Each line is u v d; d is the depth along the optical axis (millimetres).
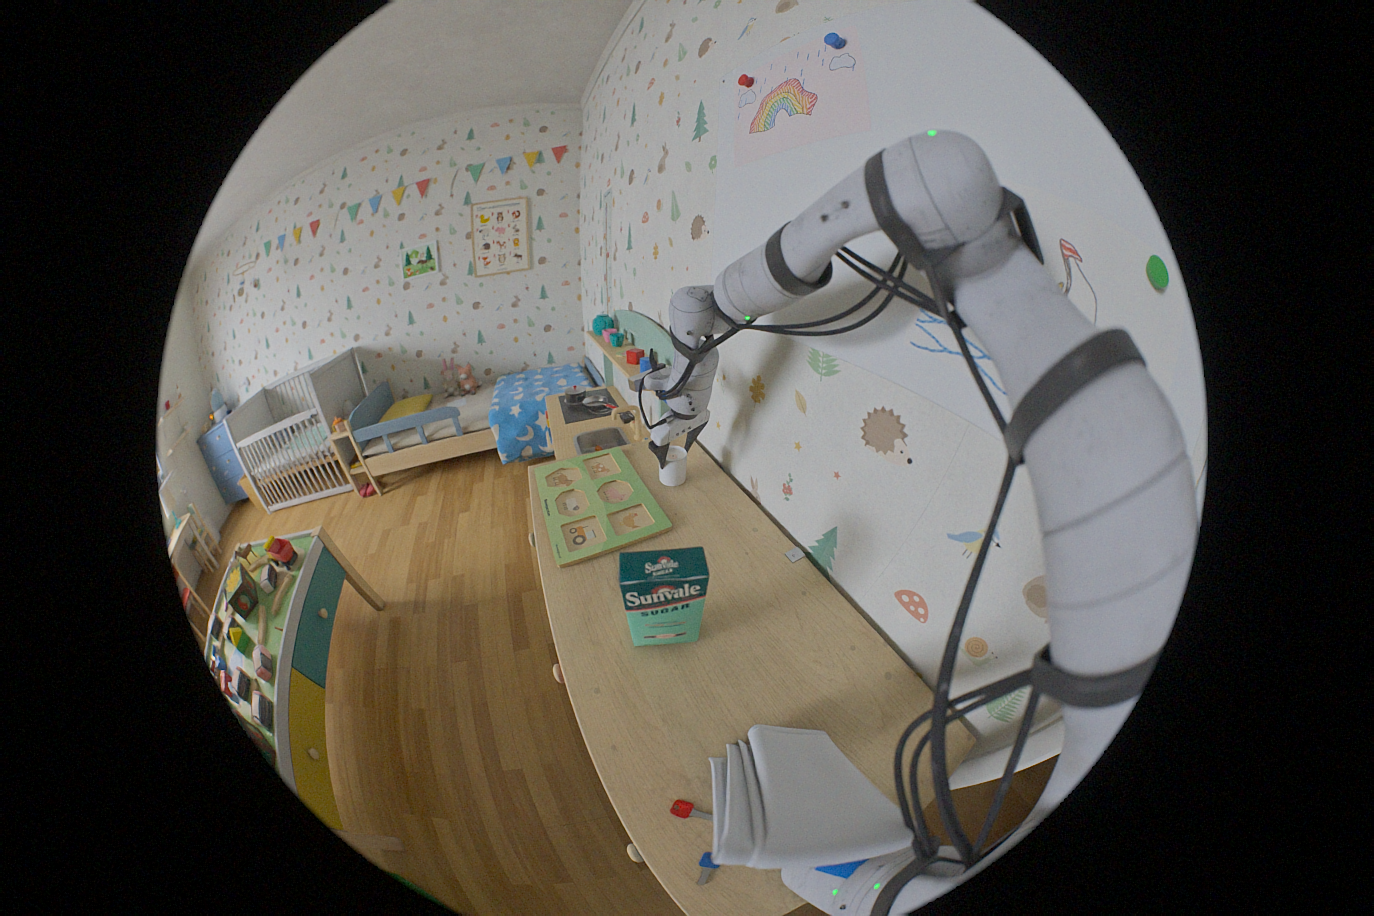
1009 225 83
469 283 1709
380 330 1492
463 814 262
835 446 424
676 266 740
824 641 361
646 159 737
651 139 675
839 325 357
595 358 2032
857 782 114
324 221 797
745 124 359
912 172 97
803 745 202
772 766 155
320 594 456
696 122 479
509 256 1747
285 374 1062
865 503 387
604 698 293
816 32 146
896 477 335
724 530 557
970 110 87
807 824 76
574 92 1121
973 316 129
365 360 1510
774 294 258
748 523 574
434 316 1685
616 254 1184
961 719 201
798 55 199
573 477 667
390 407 1553
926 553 300
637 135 747
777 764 158
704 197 551
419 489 1469
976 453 232
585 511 571
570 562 469
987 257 102
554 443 1045
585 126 1354
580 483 642
